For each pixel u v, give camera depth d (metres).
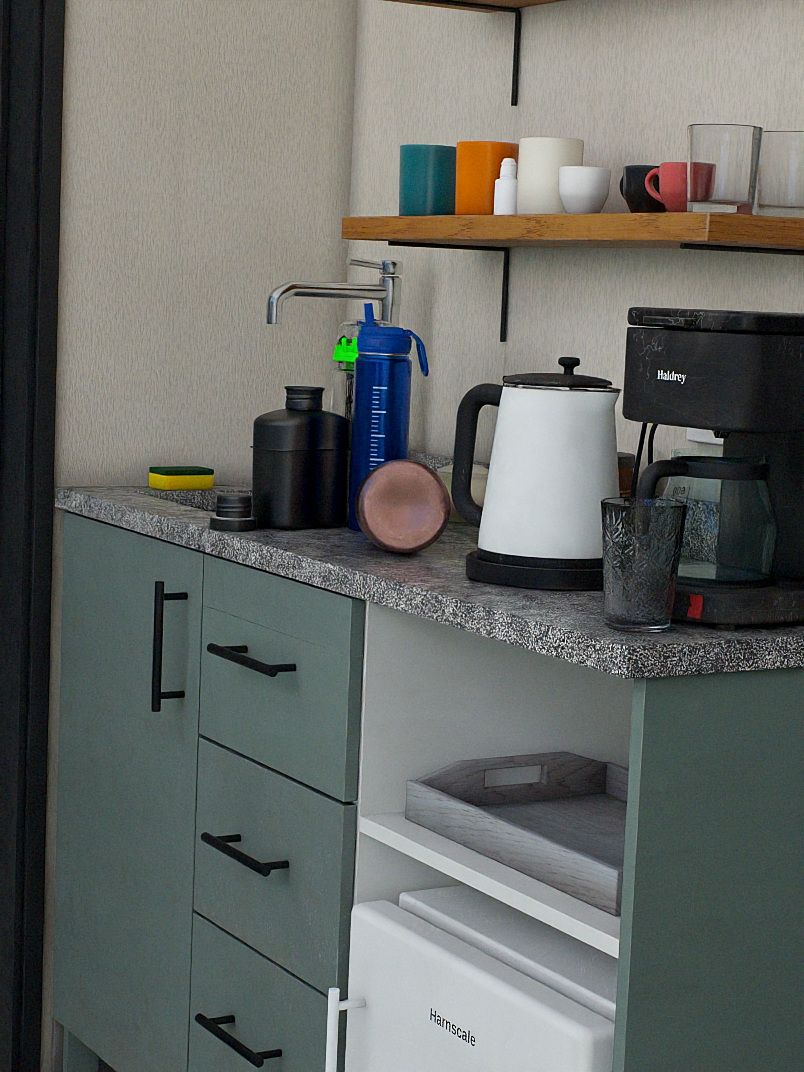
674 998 1.997
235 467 3.270
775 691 2.013
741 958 2.032
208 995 2.711
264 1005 2.574
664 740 1.953
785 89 2.430
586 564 2.257
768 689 2.008
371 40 3.245
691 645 1.942
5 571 3.177
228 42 3.178
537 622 2.029
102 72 3.085
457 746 2.455
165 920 2.822
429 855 2.270
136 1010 2.913
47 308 3.074
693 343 2.021
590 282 2.767
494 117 2.954
